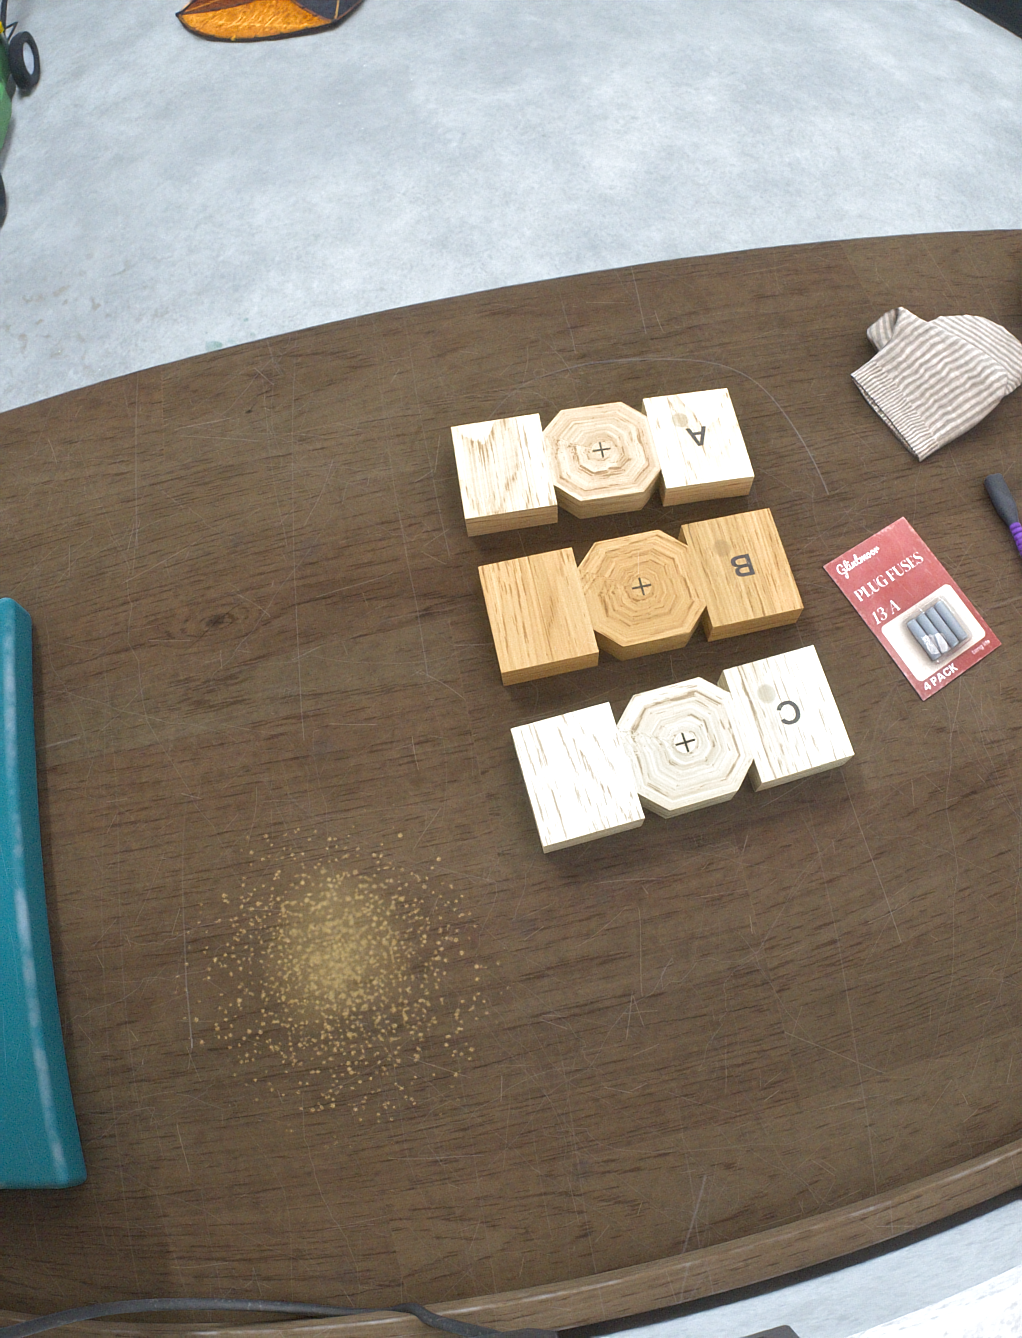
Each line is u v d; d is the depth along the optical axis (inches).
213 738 19.84
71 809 19.37
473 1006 17.87
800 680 19.08
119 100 79.61
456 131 74.72
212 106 77.91
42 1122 16.00
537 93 76.35
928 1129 16.66
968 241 24.23
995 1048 17.12
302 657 20.41
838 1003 17.63
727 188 71.55
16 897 17.58
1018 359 22.50
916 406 21.71
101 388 23.15
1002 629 20.17
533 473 20.87
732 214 70.48
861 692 19.78
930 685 19.73
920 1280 13.26
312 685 20.18
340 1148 16.96
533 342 23.08
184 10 83.90
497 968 18.11
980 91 77.47
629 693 19.93
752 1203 16.37
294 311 68.14
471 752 19.60
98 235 72.46
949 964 17.77
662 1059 17.41
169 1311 15.70
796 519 21.21
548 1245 16.24
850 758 19.30
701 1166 16.67
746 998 17.75
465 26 80.70
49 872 18.91
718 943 18.14
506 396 22.54
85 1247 16.13
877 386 21.98
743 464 20.83
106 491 22.05
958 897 18.22
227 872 18.86
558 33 79.83
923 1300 12.24
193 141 76.13
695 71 77.33
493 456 21.05
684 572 19.96
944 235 24.29
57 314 69.51
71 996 18.00
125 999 17.99
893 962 17.85
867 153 73.28
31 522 21.85
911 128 74.73
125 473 22.20
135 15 86.14
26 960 17.16
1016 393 22.36
